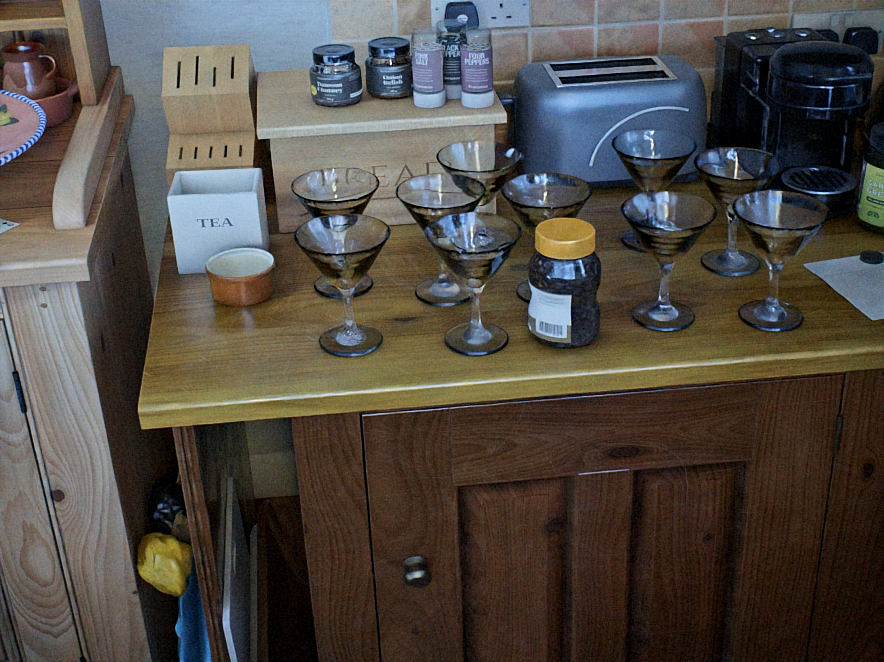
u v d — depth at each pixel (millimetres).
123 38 1940
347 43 1934
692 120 1817
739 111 1849
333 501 1499
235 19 1945
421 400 1398
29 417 1560
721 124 1934
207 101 1807
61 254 1459
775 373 1431
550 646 1654
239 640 1625
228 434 1911
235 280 1541
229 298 1560
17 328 1500
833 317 1496
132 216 1992
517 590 1598
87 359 1530
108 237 1742
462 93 1719
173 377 1421
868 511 1594
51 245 1482
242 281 1543
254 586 1815
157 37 1945
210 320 1538
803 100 1676
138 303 1967
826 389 1497
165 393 1391
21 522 1634
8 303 1487
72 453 1591
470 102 1713
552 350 1448
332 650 1611
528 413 1469
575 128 1798
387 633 1607
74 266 1447
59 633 1728
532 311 1454
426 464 1488
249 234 1630
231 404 1375
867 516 1598
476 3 1915
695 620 1655
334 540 1527
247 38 1961
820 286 1567
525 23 1938
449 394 1398
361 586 1566
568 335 1436
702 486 1550
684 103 1804
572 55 1981
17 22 1723
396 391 1389
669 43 1988
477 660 1656
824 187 1726
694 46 1995
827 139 1777
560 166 1824
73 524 1643
